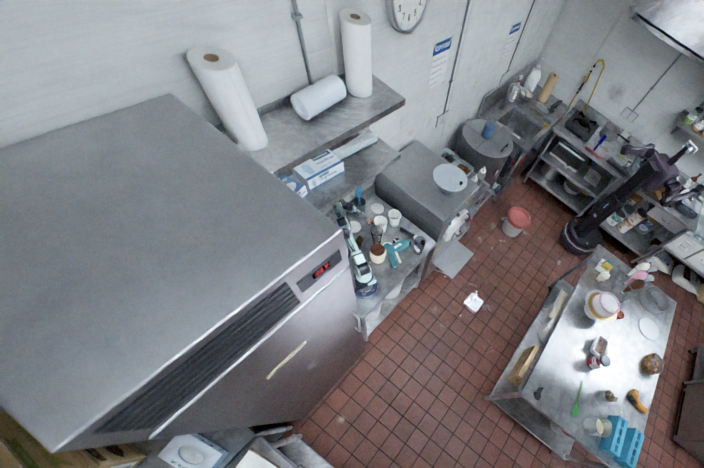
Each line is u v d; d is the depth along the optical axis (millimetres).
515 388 2528
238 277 682
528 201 3941
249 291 675
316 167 1418
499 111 3090
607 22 2888
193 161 776
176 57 822
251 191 783
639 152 2836
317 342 1247
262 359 910
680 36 2214
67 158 693
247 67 985
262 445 1391
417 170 2103
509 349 2933
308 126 1165
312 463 1936
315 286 894
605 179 3735
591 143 3305
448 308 2946
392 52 1481
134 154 741
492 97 2942
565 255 3693
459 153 2792
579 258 3738
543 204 3993
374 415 2365
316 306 991
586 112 3518
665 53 2803
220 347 686
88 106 744
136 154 742
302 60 1125
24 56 622
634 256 4036
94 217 654
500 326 3016
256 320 740
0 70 610
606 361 1934
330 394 2347
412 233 2107
